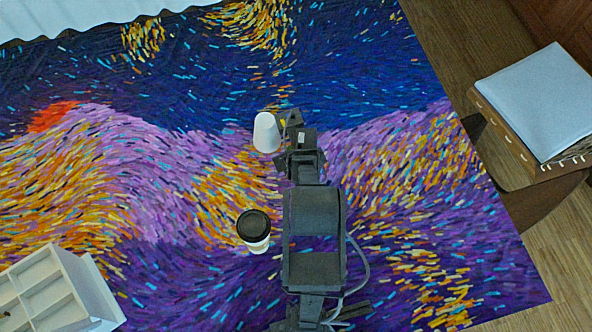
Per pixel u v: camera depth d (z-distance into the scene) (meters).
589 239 1.996
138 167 1.237
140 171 1.231
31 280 0.954
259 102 1.337
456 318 1.070
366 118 1.317
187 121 1.304
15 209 1.178
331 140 1.282
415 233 1.163
